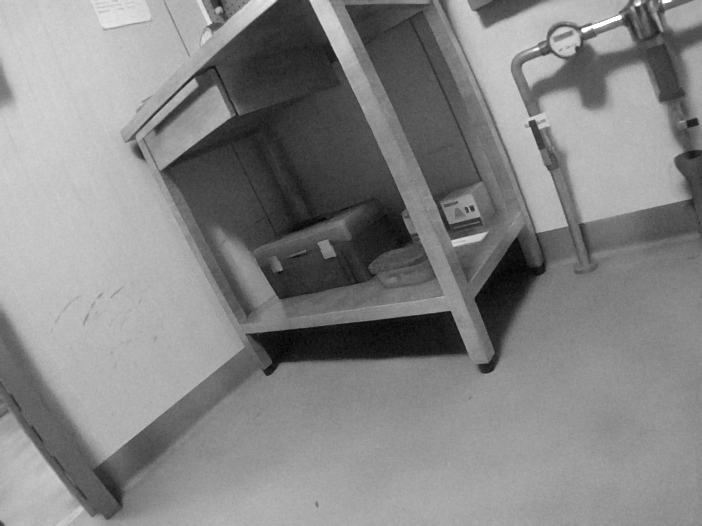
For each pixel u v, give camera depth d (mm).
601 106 1037
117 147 1308
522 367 926
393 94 1356
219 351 1459
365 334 1465
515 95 1154
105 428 1144
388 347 1307
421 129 1360
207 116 1086
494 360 1001
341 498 797
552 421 737
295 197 1698
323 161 1628
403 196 881
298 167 1706
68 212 1172
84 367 1137
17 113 1081
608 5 909
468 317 924
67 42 1207
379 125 838
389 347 1304
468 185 1339
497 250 1068
